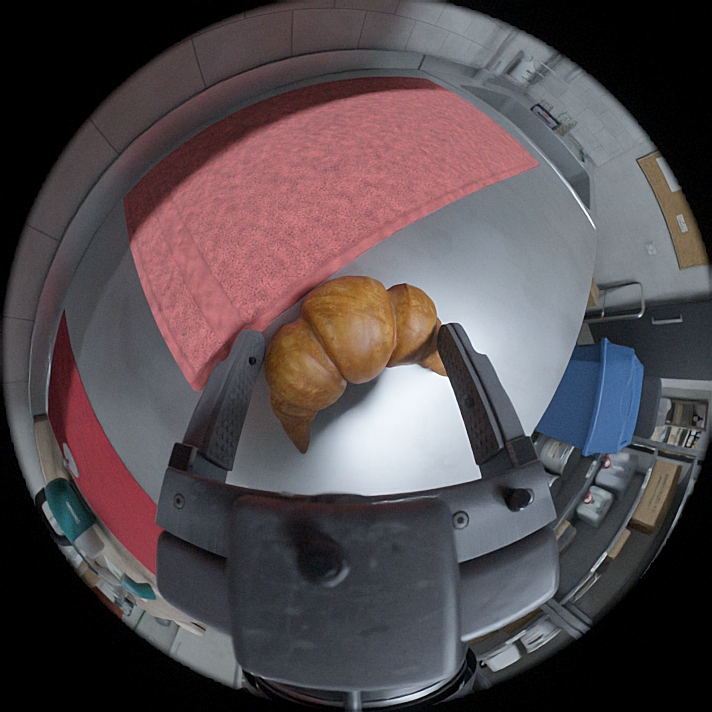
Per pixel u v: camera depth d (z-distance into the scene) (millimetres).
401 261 159
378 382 156
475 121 180
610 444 384
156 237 123
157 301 126
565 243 200
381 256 157
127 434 119
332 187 148
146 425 125
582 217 224
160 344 130
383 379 156
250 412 142
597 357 547
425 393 161
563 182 221
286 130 140
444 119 170
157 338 130
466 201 171
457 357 95
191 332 132
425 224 163
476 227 171
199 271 132
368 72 160
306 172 144
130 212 112
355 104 151
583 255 211
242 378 90
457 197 165
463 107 180
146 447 124
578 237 211
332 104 147
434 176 162
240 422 85
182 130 107
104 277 112
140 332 126
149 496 120
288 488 145
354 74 156
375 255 156
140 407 125
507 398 73
